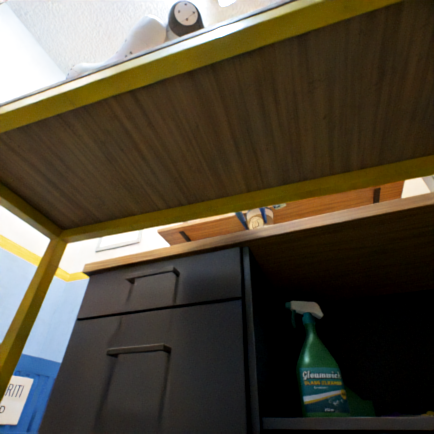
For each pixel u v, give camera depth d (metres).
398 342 0.929
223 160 0.591
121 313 0.775
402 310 0.979
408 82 0.456
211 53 0.394
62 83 0.464
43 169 0.616
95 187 0.660
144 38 0.825
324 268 0.871
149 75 0.419
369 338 0.965
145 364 0.656
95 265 0.907
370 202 1.170
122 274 0.856
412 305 0.977
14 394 0.925
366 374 0.909
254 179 0.634
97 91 0.440
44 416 0.670
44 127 0.531
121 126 0.528
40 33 1.881
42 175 0.631
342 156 0.579
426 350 0.890
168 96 0.479
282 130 0.531
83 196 0.686
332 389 0.626
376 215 0.658
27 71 1.792
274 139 0.547
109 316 0.815
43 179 0.641
